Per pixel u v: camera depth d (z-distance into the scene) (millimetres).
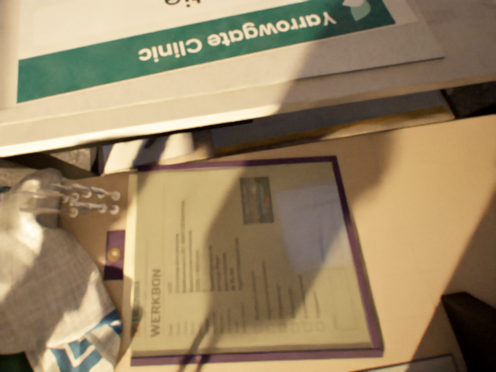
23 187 387
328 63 342
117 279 354
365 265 351
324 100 335
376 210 374
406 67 342
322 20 366
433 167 393
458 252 353
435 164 394
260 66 344
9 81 346
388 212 373
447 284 340
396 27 358
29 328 325
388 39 352
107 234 374
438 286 340
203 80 339
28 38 372
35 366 321
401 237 361
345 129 1032
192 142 1029
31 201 370
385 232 364
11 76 349
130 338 329
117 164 1008
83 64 353
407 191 382
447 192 380
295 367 316
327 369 314
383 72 340
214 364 319
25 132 327
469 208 371
